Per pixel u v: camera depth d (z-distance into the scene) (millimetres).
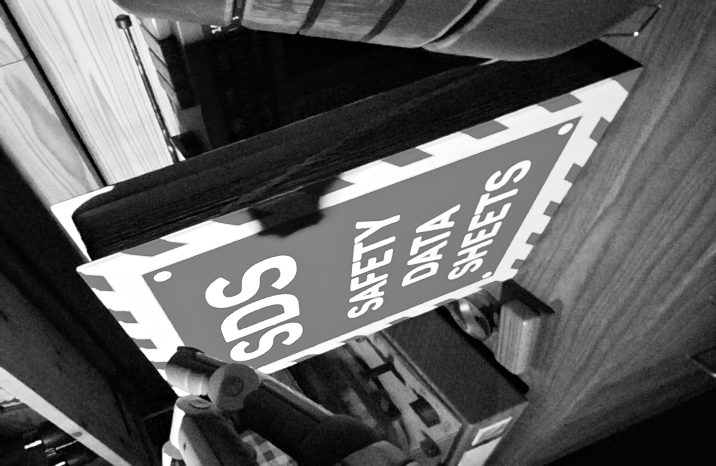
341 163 291
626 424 877
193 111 424
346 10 75
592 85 292
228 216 268
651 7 278
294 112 430
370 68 425
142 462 919
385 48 416
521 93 305
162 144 658
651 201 334
